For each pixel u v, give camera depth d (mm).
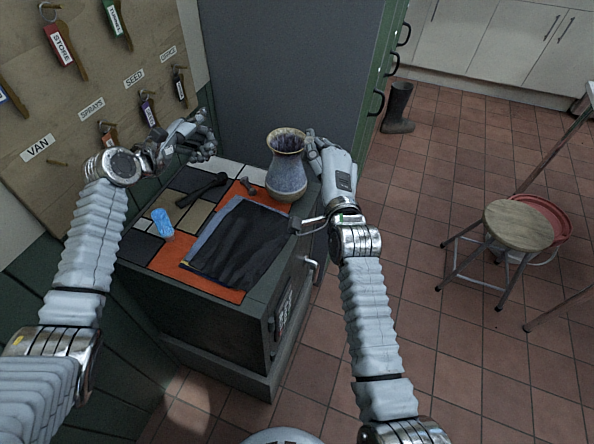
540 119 2653
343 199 540
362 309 443
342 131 905
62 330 387
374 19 674
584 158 2358
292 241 767
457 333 1520
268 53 814
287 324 1125
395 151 2338
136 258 724
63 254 450
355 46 727
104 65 580
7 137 468
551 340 1514
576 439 1272
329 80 808
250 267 704
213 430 1252
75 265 427
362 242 485
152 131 482
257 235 755
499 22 2409
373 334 430
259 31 781
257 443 1034
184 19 766
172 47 727
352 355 455
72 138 565
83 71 533
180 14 749
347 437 1252
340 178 575
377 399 390
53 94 511
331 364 1417
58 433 796
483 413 1318
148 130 737
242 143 1083
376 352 423
